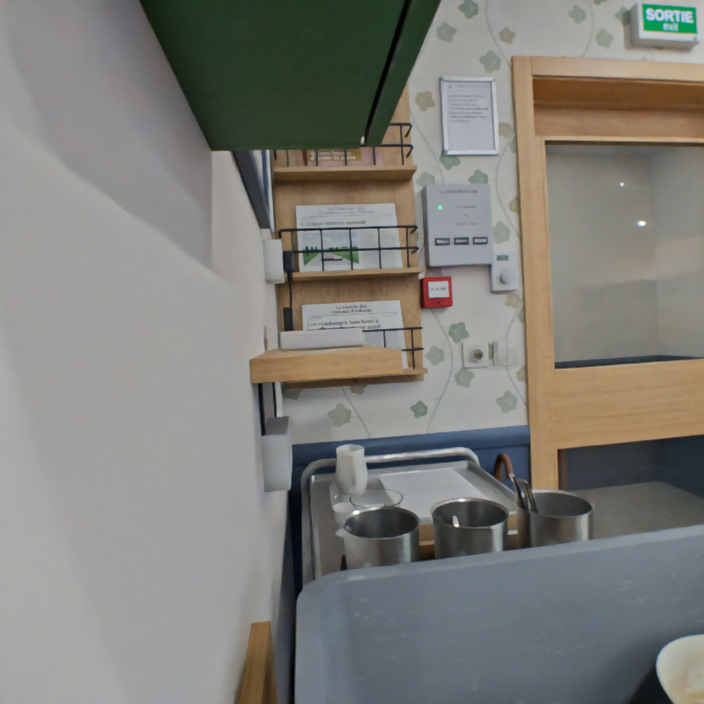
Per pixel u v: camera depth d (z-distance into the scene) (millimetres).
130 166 190
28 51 116
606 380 1627
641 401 1646
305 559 879
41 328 117
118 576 153
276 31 239
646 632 435
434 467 1350
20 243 110
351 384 1343
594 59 1395
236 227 530
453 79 1350
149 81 222
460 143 1364
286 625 914
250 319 622
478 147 1371
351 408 1362
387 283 1344
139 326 191
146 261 205
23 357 109
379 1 220
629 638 432
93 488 140
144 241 203
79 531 130
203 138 356
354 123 352
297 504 1355
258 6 219
